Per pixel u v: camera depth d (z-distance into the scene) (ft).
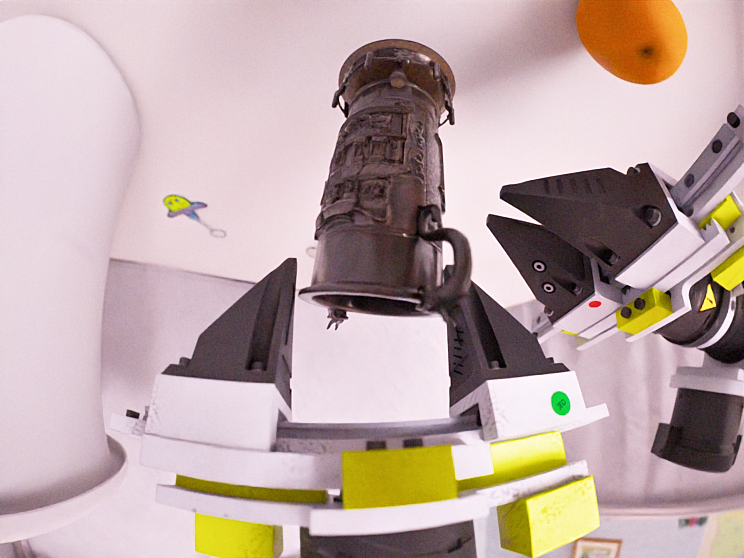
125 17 0.238
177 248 1.285
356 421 2.126
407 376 2.557
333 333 2.175
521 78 0.518
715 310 0.286
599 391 1.980
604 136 0.645
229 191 0.916
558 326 0.499
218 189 0.894
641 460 1.509
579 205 0.310
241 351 0.289
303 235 1.288
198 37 0.364
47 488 0.166
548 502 0.211
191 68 0.433
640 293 0.340
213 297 1.694
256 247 1.369
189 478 0.215
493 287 2.175
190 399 0.239
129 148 0.486
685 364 1.397
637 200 0.260
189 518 1.193
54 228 0.269
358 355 2.296
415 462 0.209
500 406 0.282
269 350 0.317
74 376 0.315
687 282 0.277
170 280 1.509
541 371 0.319
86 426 0.324
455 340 0.392
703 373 0.353
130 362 1.253
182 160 0.718
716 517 1.533
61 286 0.295
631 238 0.284
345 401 2.105
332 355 2.124
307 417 1.873
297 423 0.292
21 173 0.176
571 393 0.299
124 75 0.373
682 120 0.468
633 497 1.447
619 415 1.777
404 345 2.621
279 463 0.220
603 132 0.630
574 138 0.682
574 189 0.320
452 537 0.189
